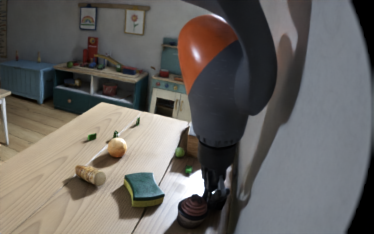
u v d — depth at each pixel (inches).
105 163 25.45
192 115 15.50
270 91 11.20
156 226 17.47
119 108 39.78
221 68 11.74
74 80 115.88
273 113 14.90
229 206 19.13
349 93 4.51
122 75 100.51
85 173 21.93
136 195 19.39
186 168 24.25
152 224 17.68
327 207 4.51
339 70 5.31
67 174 23.31
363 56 3.55
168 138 31.14
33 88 122.52
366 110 3.38
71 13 119.27
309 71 8.54
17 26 138.17
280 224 7.97
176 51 100.38
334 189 4.43
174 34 100.02
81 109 113.00
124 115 37.29
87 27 116.70
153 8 100.34
